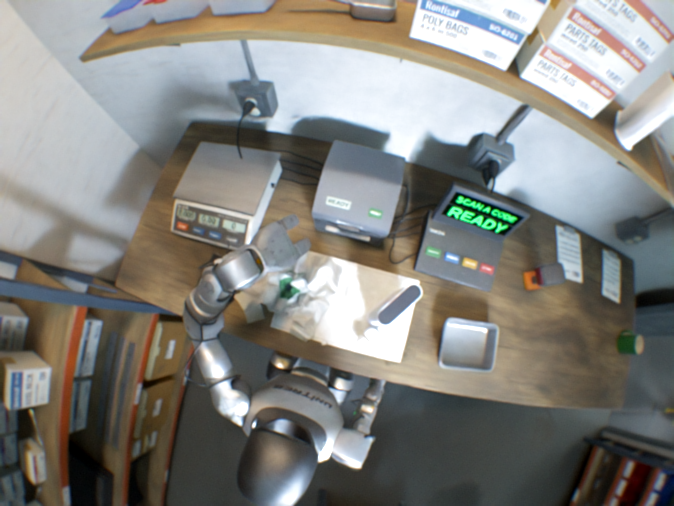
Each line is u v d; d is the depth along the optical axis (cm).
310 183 78.7
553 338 67.2
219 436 144.0
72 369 59.0
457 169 76.6
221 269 35.7
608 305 68.6
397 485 135.0
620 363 63.1
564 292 70.4
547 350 66.5
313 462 29.8
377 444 142.5
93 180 93.2
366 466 139.1
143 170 124.6
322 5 29.6
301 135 83.9
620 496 68.8
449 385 65.7
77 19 35.1
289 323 70.2
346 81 56.6
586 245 74.0
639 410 130.0
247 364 154.8
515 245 74.2
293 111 72.7
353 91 59.4
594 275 71.4
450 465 136.8
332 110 68.5
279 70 57.2
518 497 125.5
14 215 57.2
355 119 69.8
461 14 21.1
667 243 51.4
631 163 24.2
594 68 17.9
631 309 67.6
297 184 79.3
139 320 100.1
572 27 15.1
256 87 61.0
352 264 73.5
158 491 119.7
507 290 71.1
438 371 66.7
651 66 16.5
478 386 65.2
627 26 9.7
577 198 62.5
